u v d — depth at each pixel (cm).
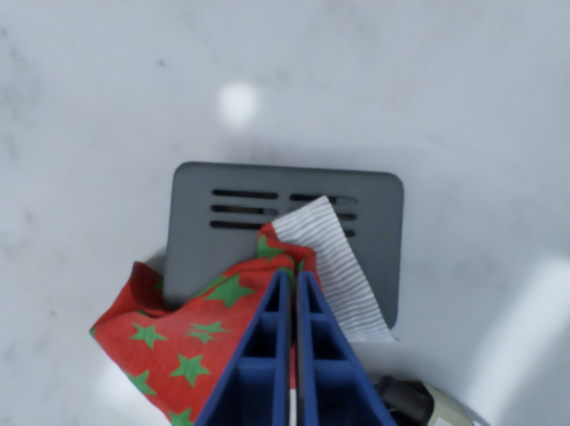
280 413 5.7
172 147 16.6
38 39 17.4
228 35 16.7
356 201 13.0
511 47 15.5
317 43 16.3
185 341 14.7
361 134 15.9
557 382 14.7
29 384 16.6
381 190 12.0
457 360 15.1
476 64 15.6
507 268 15.1
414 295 15.4
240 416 7.4
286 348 7.2
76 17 17.3
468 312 15.2
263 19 16.5
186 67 16.7
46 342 16.7
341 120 16.0
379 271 11.8
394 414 14.3
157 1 17.0
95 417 16.3
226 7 16.7
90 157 16.9
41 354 16.6
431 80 15.8
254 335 7.6
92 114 17.0
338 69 16.1
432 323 15.3
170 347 14.9
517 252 15.1
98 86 17.1
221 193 13.8
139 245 16.5
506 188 15.3
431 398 14.7
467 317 15.1
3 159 17.3
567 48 15.4
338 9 16.3
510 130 15.4
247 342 7.2
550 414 14.7
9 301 16.9
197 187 12.5
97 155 16.9
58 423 16.4
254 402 7.2
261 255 11.3
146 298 12.6
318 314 8.1
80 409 16.4
